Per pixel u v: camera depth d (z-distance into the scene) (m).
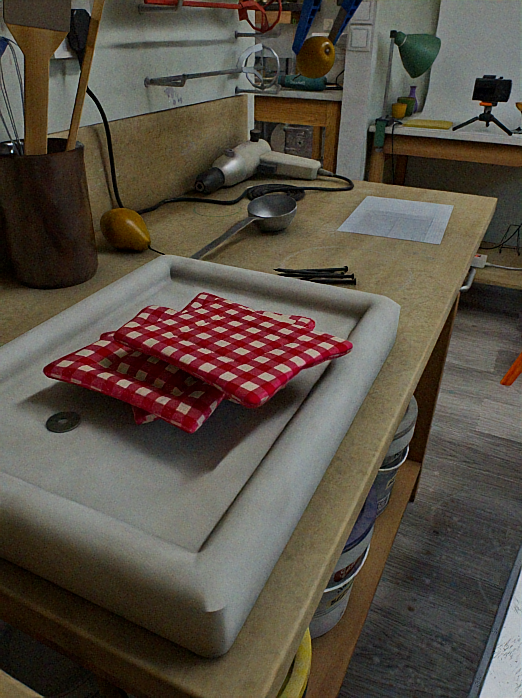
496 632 0.950
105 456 0.395
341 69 2.526
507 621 0.434
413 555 1.342
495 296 2.625
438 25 2.313
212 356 0.403
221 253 0.834
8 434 0.415
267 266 0.792
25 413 0.437
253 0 1.125
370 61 2.024
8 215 0.671
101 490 0.367
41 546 0.321
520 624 0.432
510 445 1.696
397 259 0.821
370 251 0.849
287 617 0.326
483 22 2.239
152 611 0.300
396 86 2.410
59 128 0.811
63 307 0.673
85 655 0.327
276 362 0.401
